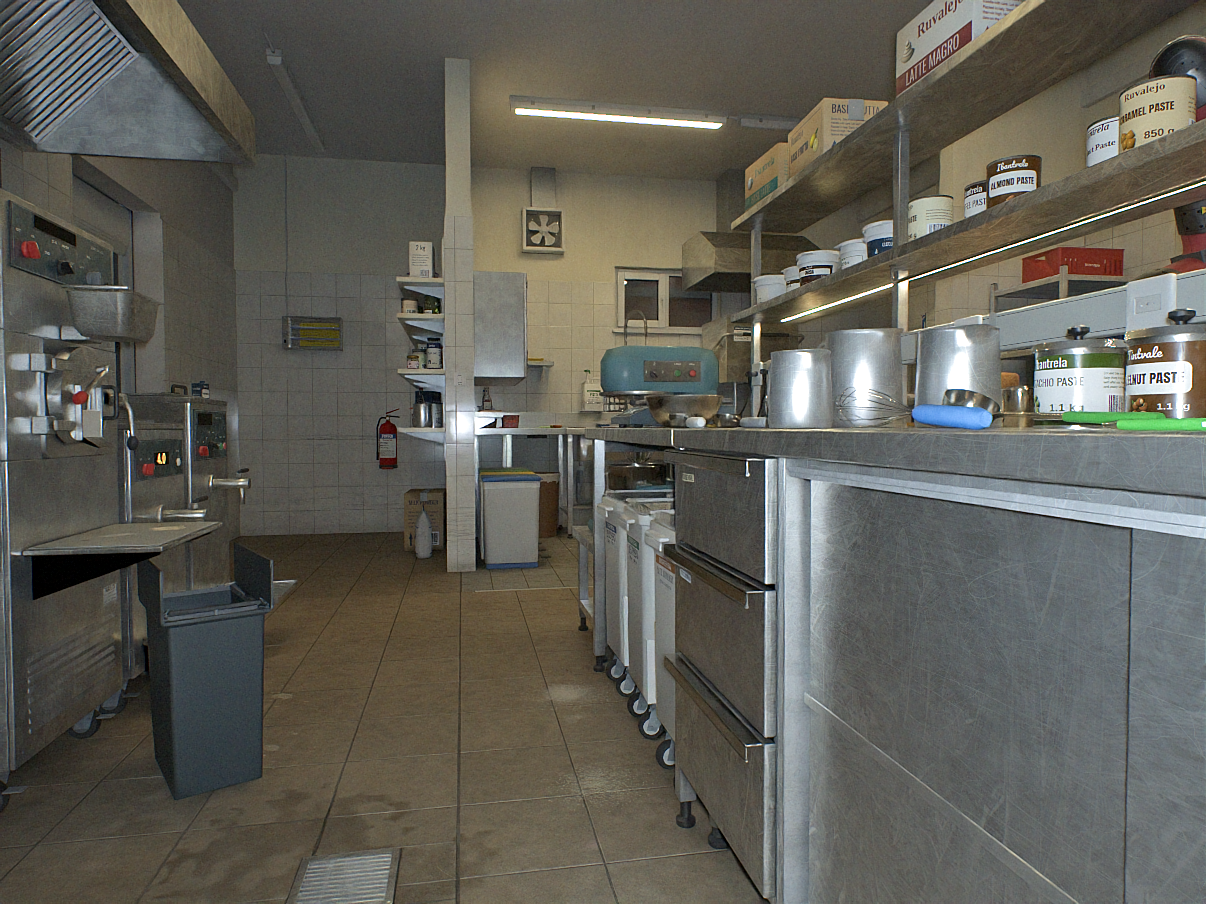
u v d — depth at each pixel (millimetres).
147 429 2468
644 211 6880
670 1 4033
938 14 1689
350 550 5573
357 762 2049
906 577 890
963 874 792
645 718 2191
